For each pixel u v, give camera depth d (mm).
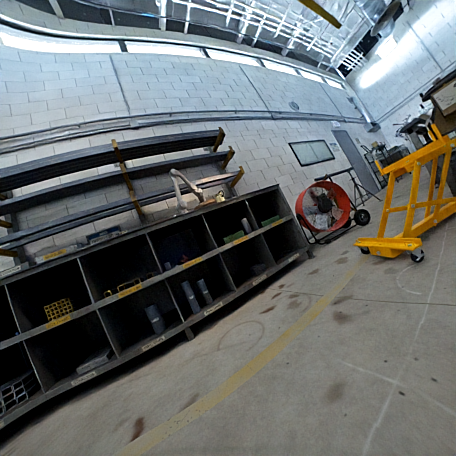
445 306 374
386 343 397
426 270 561
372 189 3973
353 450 225
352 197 3425
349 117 4670
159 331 1020
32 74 1640
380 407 261
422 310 415
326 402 335
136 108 2064
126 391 706
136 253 1550
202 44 3055
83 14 2211
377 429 234
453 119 839
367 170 4168
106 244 991
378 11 3257
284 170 2780
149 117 2101
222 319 1163
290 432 303
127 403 611
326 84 4969
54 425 586
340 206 1872
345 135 4226
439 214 777
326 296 827
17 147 1417
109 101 1947
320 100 4281
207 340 949
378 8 3198
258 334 789
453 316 337
